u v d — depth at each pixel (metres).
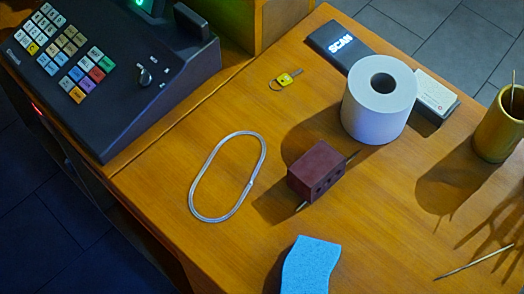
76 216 1.752
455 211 0.808
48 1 0.995
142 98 0.867
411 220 0.802
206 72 0.938
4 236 1.694
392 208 0.815
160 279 1.626
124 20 0.938
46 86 0.911
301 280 0.723
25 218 1.740
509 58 2.156
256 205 0.823
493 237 0.777
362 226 0.799
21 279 1.604
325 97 0.944
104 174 0.854
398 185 0.839
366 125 0.846
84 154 0.878
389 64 0.863
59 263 1.646
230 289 0.741
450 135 0.893
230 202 0.826
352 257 0.769
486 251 0.764
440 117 0.882
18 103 1.754
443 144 0.883
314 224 0.802
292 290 0.714
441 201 0.820
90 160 0.871
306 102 0.938
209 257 0.771
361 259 0.766
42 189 1.810
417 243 0.779
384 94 0.829
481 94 2.047
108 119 0.861
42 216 1.747
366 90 0.833
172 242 0.786
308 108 0.930
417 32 2.242
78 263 1.650
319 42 1.006
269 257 0.771
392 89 0.862
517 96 0.814
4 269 1.621
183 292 1.507
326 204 0.822
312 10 1.070
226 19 0.987
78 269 1.637
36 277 1.612
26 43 0.955
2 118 1.987
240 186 0.842
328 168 0.801
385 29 2.252
